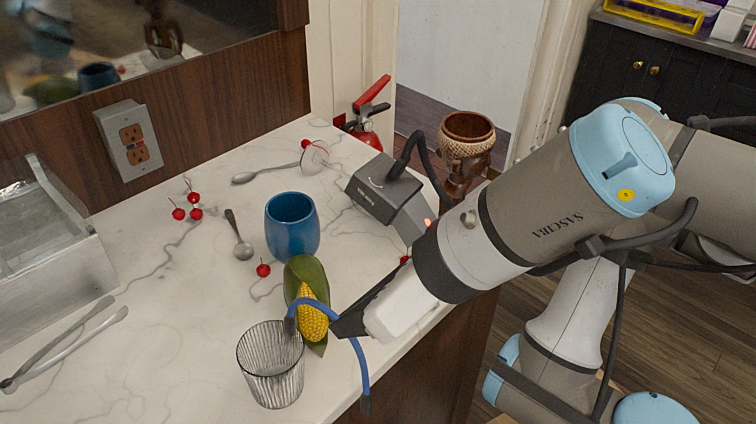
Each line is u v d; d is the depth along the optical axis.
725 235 0.326
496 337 1.804
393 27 1.210
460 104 2.376
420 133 0.358
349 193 0.383
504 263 0.329
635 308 1.918
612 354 0.520
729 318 1.894
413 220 0.375
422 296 0.370
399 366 0.750
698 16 1.809
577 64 2.231
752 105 1.827
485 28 2.101
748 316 1.904
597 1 2.075
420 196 0.390
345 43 1.135
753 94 1.809
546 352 0.560
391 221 0.379
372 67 1.208
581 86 2.230
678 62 1.933
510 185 0.314
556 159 0.289
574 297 0.559
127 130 0.790
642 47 1.987
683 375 1.709
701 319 1.887
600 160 0.268
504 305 1.912
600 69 2.147
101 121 0.756
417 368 0.823
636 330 1.842
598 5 2.101
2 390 0.611
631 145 0.270
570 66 2.180
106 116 0.771
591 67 2.161
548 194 0.291
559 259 0.322
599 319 0.555
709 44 1.795
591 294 0.550
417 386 0.859
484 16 2.078
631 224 0.528
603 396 0.525
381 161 0.391
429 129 2.586
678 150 0.330
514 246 0.317
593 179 0.272
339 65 1.152
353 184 0.376
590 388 0.560
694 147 0.327
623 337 1.818
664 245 0.528
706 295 1.975
